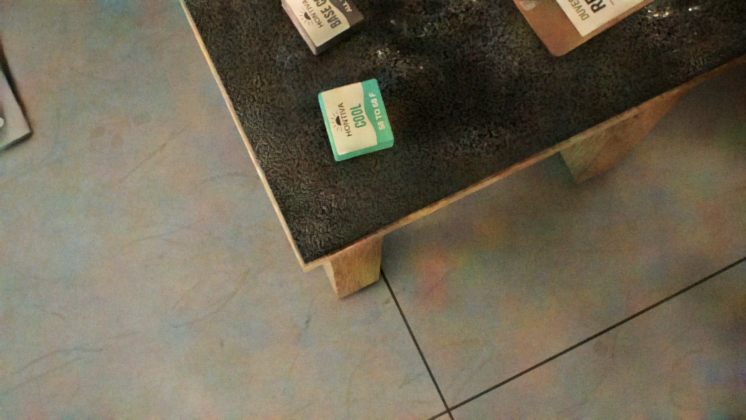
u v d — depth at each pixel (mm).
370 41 1003
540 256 1758
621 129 1459
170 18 1872
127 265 1755
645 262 1755
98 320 1731
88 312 1734
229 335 1724
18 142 1812
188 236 1768
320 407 1694
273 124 982
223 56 1000
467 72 995
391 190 965
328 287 1745
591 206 1781
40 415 1690
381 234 972
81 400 1697
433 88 991
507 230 1770
